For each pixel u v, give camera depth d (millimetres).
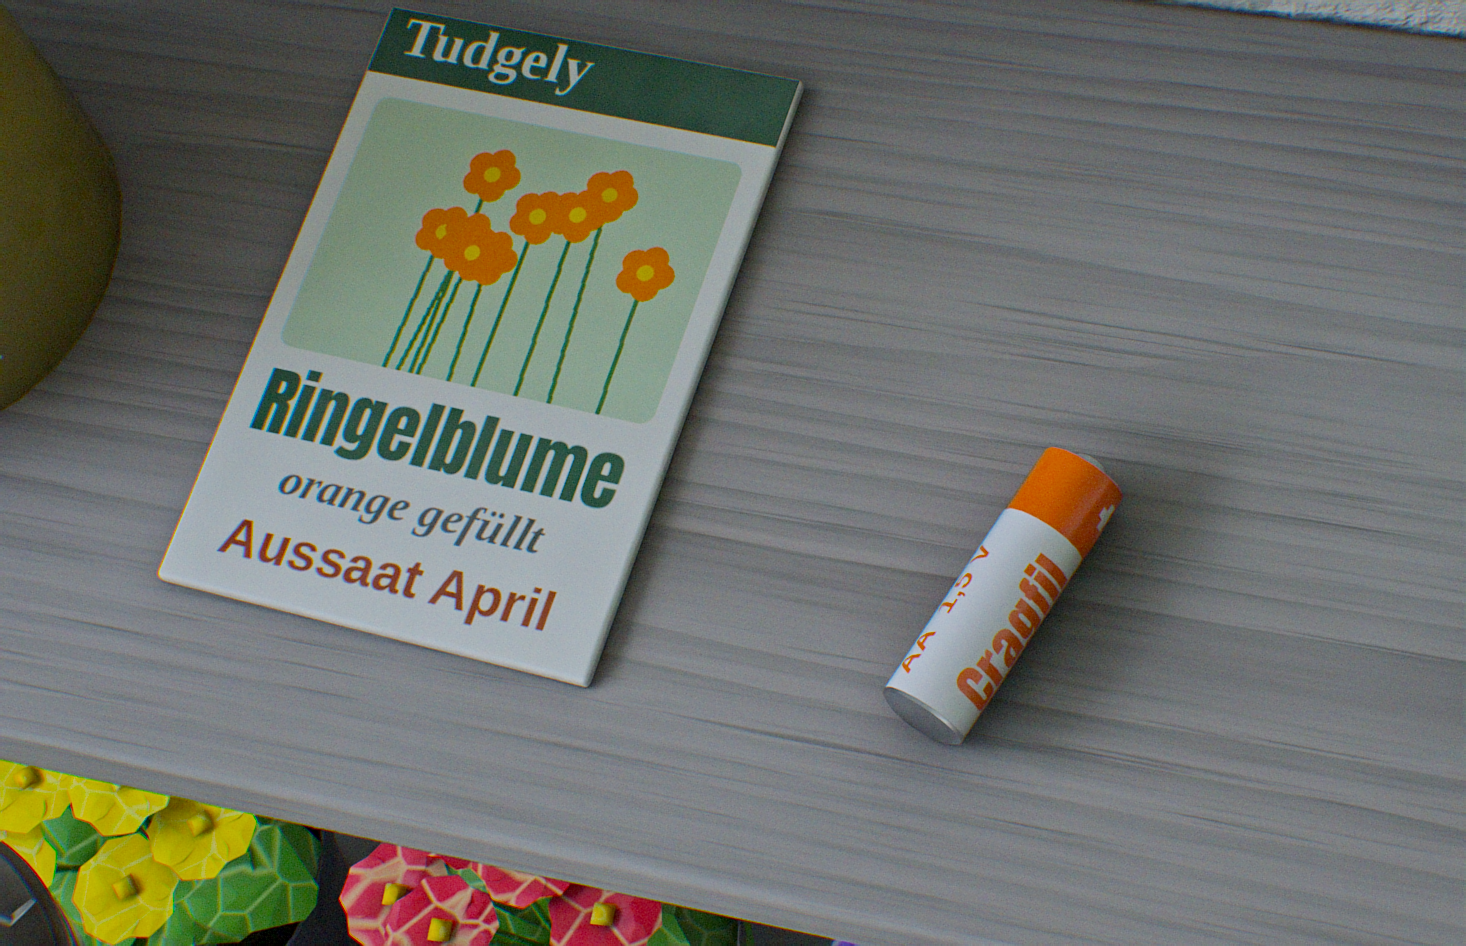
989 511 507
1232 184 522
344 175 557
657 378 527
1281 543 494
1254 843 475
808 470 517
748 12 557
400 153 556
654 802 498
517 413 530
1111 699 490
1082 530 490
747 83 547
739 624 508
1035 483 492
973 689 482
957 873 483
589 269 538
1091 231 524
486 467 526
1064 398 513
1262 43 532
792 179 541
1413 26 529
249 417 540
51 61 585
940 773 490
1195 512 500
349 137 560
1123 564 498
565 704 509
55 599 537
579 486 521
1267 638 488
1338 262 512
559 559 516
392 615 519
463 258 545
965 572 491
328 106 568
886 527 510
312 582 524
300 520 530
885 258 530
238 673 524
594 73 555
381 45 567
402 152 556
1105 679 491
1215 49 534
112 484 544
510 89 557
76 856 927
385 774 510
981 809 487
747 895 490
